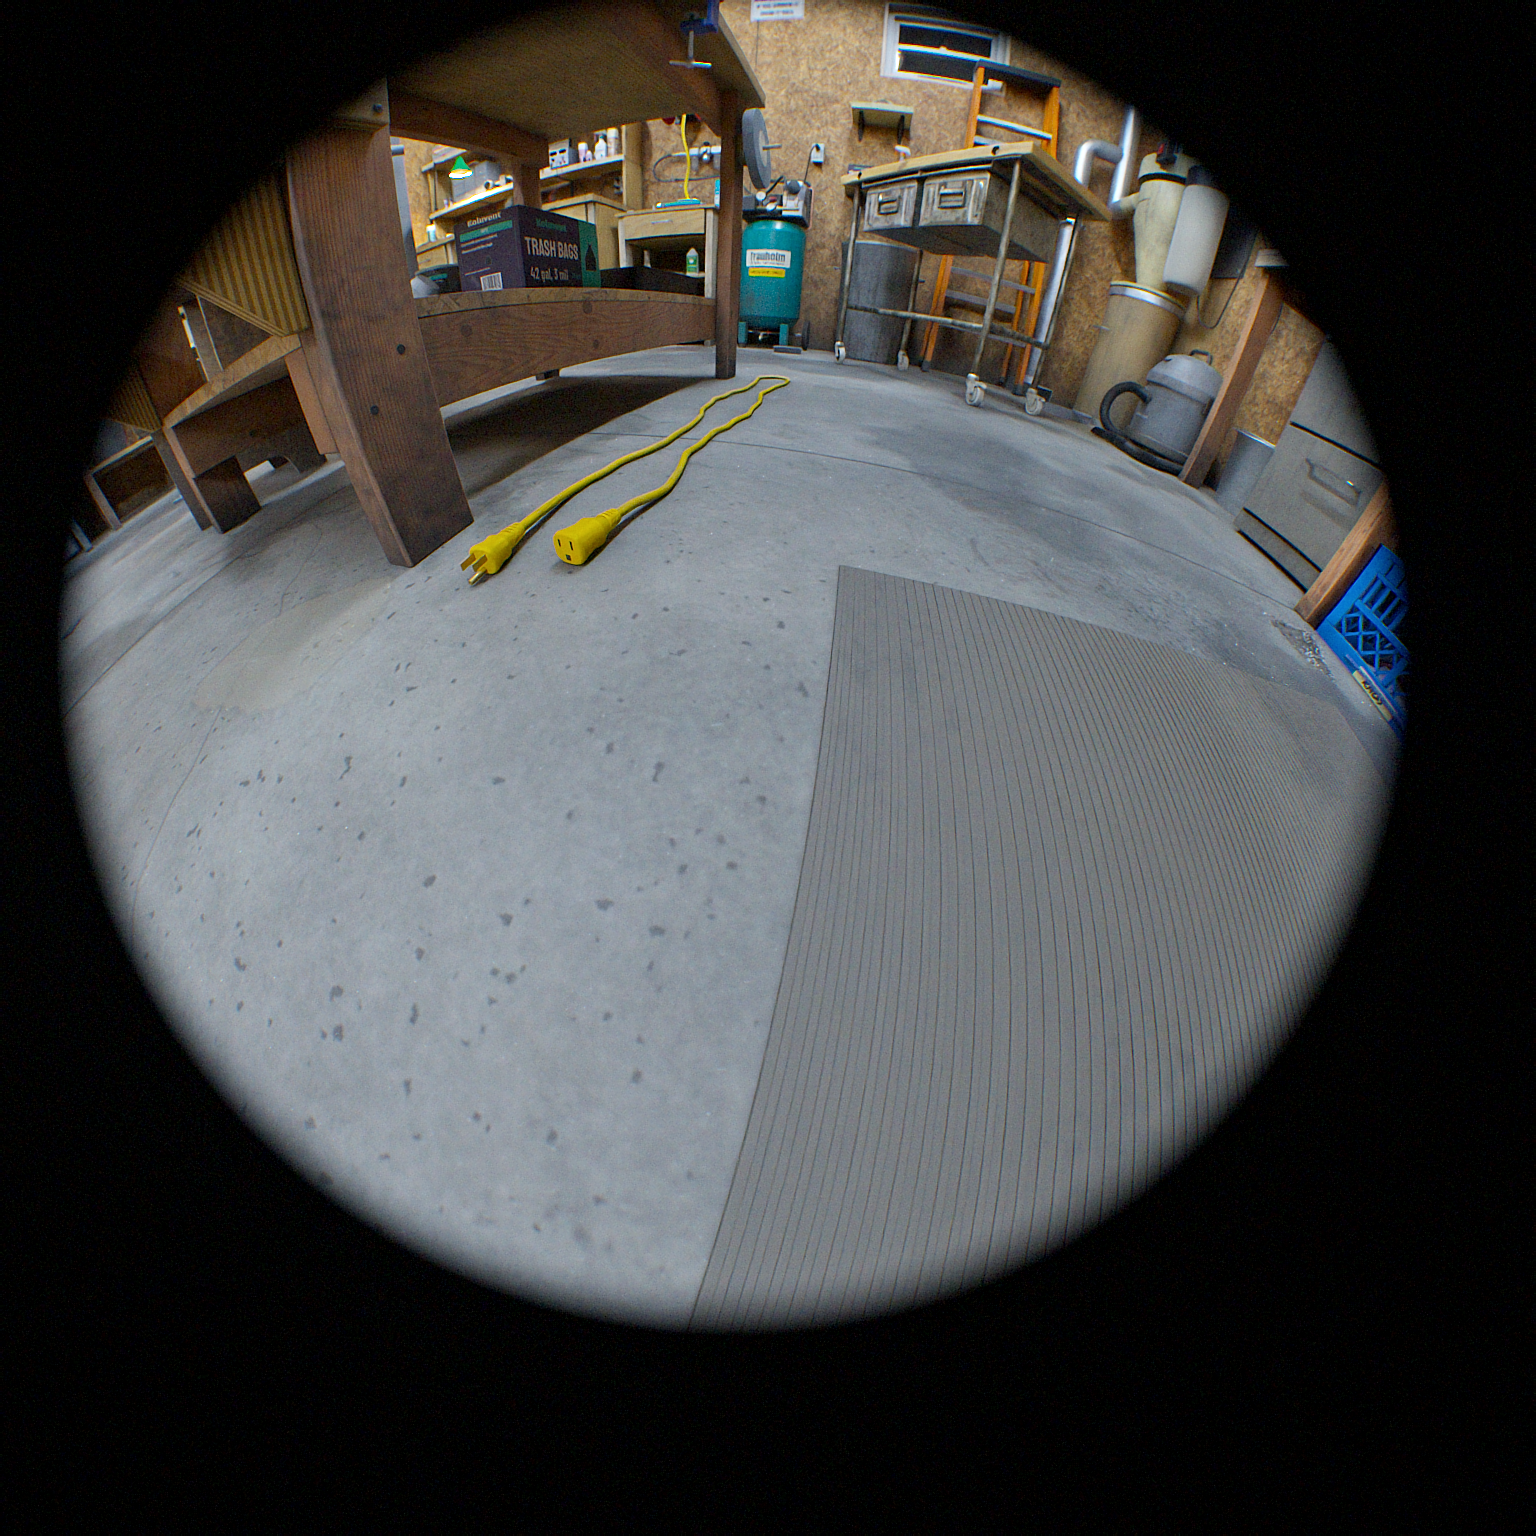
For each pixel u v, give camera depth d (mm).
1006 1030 102
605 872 150
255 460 491
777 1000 117
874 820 167
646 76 414
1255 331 535
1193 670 244
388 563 312
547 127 567
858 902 142
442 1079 85
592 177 1669
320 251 130
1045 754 191
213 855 116
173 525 500
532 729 197
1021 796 173
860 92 1087
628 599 276
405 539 289
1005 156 582
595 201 1448
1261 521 578
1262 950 93
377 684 211
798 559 321
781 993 119
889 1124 84
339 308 163
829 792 176
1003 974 117
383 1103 73
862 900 143
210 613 258
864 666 234
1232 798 158
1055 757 189
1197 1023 82
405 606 266
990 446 693
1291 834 131
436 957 116
